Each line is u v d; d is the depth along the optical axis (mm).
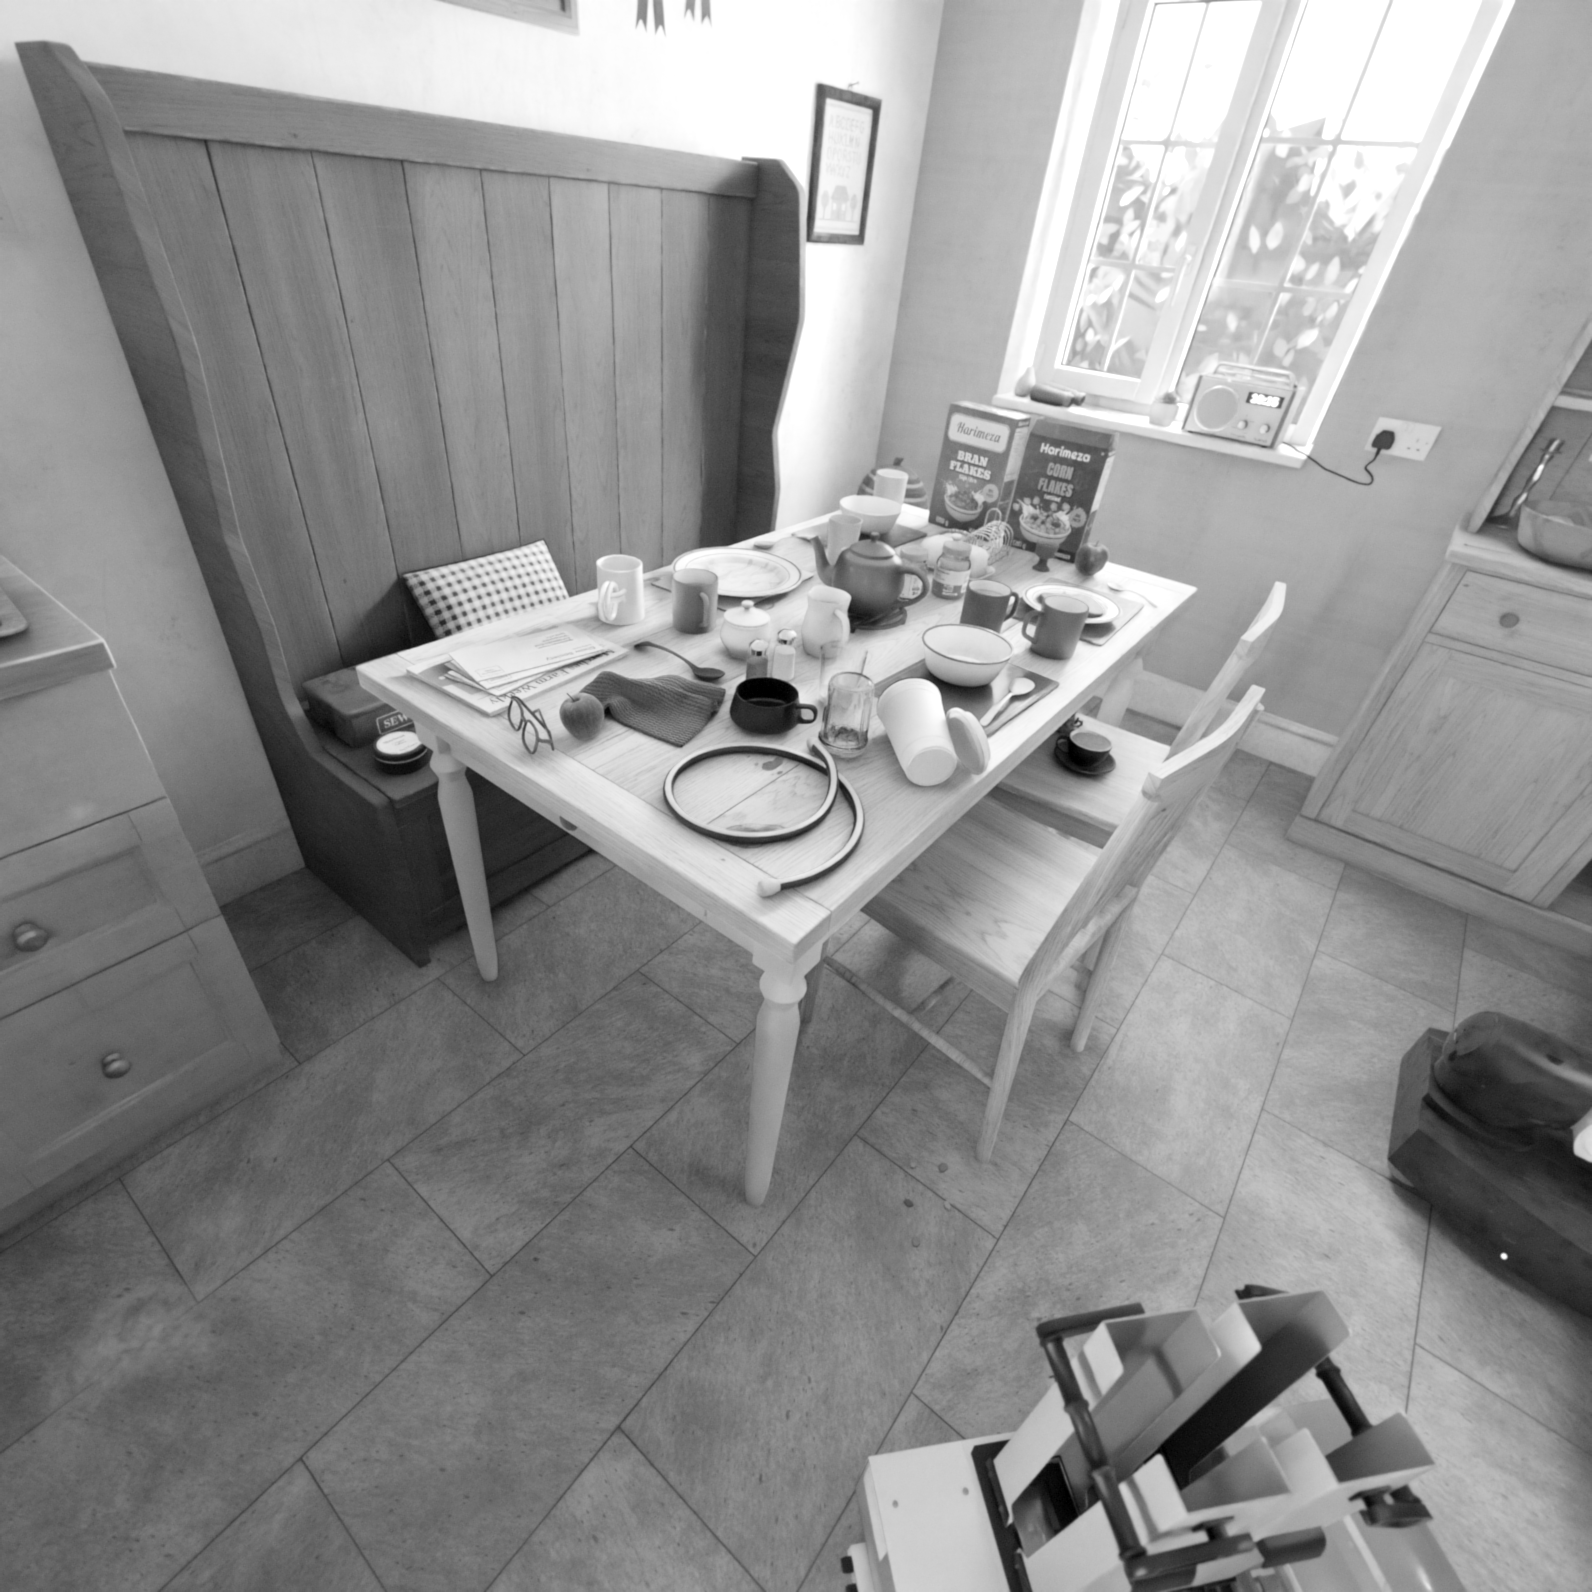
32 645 940
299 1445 1092
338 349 1522
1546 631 1855
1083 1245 1390
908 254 2818
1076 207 2586
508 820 1817
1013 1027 1293
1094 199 2530
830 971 1848
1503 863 2106
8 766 970
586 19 1673
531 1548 1027
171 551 1507
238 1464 1071
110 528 1421
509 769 1105
